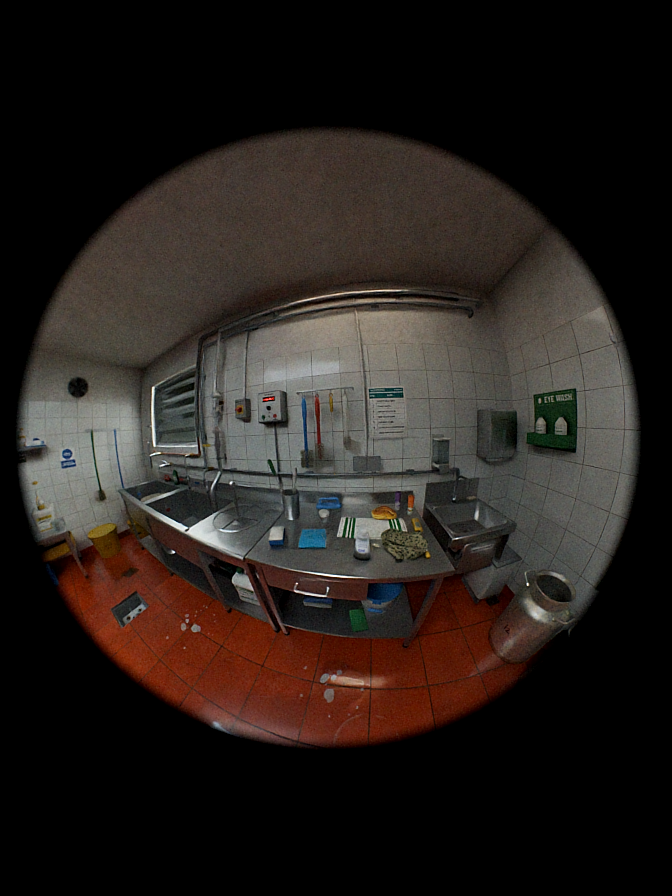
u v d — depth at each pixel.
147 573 0.770
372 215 0.387
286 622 0.611
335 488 1.079
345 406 0.930
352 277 0.868
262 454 1.165
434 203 0.244
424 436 0.943
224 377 1.189
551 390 0.441
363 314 0.945
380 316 0.925
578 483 0.273
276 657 0.458
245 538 0.707
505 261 0.379
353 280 0.898
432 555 0.485
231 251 0.525
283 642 0.568
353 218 0.416
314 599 0.736
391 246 0.572
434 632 0.517
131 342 0.904
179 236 0.300
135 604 0.459
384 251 0.617
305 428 0.992
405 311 0.886
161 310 0.750
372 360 0.967
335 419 1.043
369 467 0.973
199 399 1.267
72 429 0.601
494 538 0.517
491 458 0.785
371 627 0.564
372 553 0.566
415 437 0.955
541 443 0.500
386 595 0.624
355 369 0.992
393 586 0.676
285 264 0.717
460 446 0.896
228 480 1.259
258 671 0.348
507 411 0.693
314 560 0.549
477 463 0.875
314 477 1.101
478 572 0.696
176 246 0.346
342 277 0.870
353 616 0.650
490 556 0.521
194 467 1.284
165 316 0.834
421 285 0.832
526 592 0.289
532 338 0.486
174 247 0.345
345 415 0.939
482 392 0.831
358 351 0.978
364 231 0.492
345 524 0.801
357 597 0.470
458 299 0.768
